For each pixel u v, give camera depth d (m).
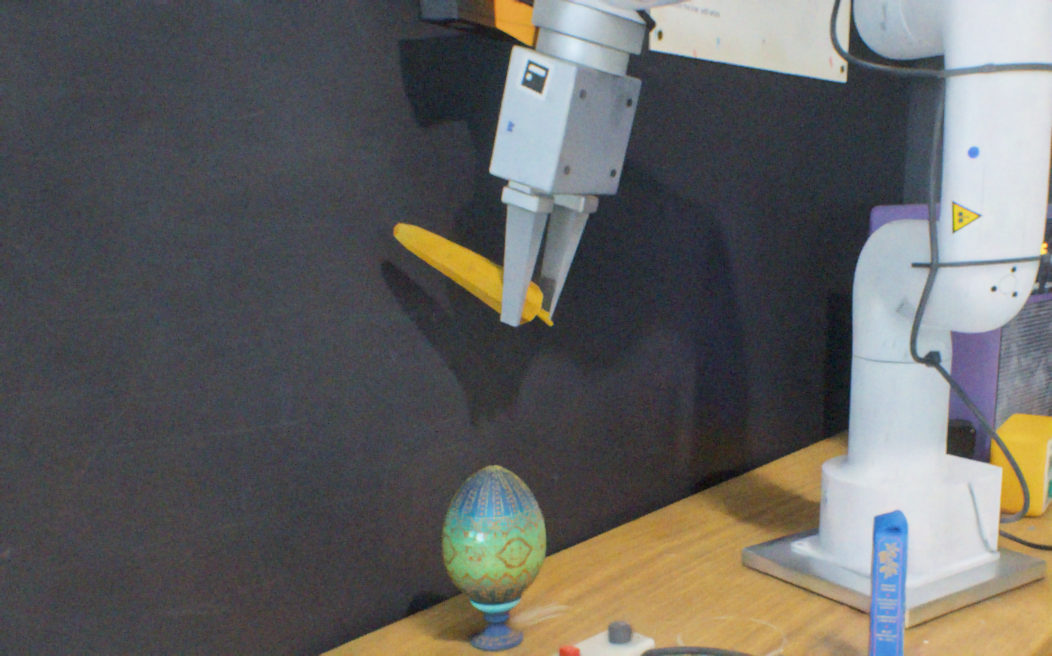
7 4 0.596
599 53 0.773
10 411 0.620
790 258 1.342
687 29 1.096
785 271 1.336
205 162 0.693
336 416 0.799
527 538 0.781
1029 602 0.913
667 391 1.153
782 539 1.007
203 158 0.692
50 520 0.645
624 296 1.069
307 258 0.762
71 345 0.641
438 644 0.817
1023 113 0.769
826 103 1.367
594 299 1.030
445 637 0.829
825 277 1.429
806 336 1.405
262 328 0.740
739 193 1.223
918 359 0.846
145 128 0.661
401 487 0.859
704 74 1.136
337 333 0.790
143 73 0.657
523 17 0.800
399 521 0.862
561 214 0.855
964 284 0.797
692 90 1.121
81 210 0.637
